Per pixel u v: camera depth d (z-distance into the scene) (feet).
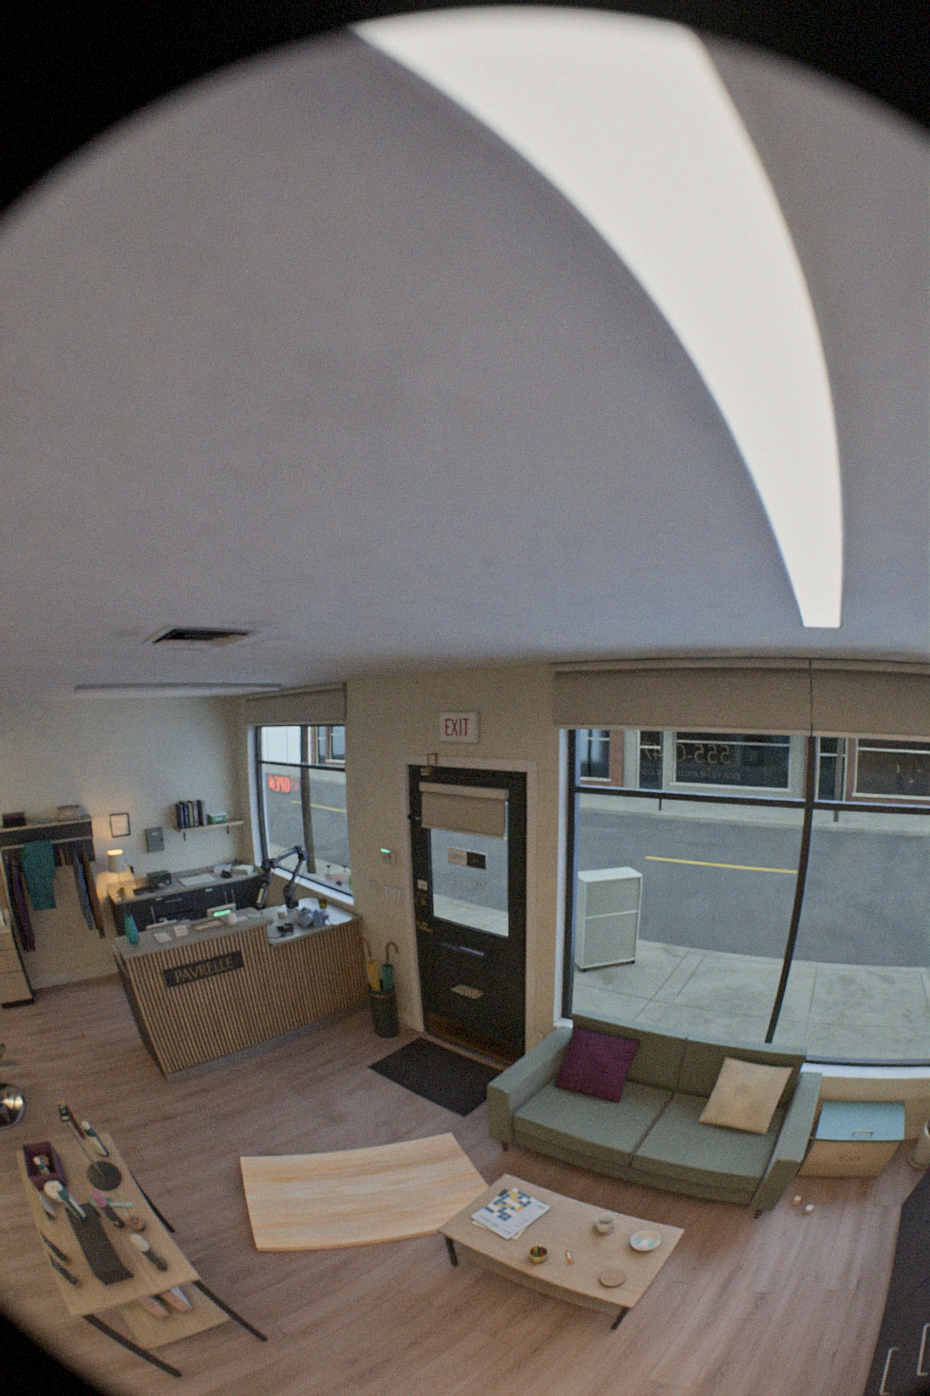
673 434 1.525
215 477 1.608
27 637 3.181
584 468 1.889
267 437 1.406
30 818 9.844
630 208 0.402
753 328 0.699
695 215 0.386
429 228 0.553
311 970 11.876
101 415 0.860
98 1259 1.293
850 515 1.893
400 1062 10.891
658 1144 6.389
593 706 9.195
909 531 1.842
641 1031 8.288
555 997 10.127
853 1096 6.459
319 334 0.895
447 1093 9.785
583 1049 8.481
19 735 9.450
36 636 3.263
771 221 0.340
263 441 1.428
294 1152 7.003
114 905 11.762
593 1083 7.984
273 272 0.586
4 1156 2.575
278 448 1.509
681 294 0.642
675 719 8.382
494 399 1.362
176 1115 6.896
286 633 5.528
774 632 5.291
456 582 3.814
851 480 1.545
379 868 12.732
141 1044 8.964
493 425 1.541
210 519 2.026
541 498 2.232
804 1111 5.822
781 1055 6.810
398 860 12.309
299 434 1.440
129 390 0.815
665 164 0.268
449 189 0.429
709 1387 1.560
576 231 0.573
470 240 0.608
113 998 10.578
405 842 12.057
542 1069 8.363
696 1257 4.485
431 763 11.425
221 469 1.554
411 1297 3.859
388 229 0.536
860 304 0.554
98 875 12.057
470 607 4.740
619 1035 8.541
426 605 4.594
